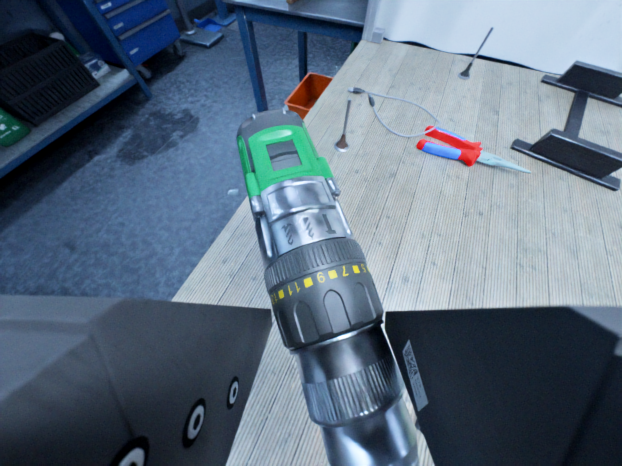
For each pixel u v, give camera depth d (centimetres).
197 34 251.7
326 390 8.1
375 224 35.5
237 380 6.9
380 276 31.4
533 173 40.2
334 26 80.8
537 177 39.7
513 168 38.6
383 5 61.3
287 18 85.2
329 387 8.1
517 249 33.1
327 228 10.3
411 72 56.7
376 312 9.2
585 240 33.7
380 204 37.3
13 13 155.6
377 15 60.6
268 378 25.8
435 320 5.8
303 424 23.8
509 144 43.8
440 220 35.7
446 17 56.7
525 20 52.2
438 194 38.2
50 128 150.7
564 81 51.7
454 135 42.2
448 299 29.8
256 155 12.4
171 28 210.7
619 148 43.0
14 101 138.8
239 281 31.3
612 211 36.1
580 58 52.2
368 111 49.2
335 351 8.4
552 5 48.8
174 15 252.6
